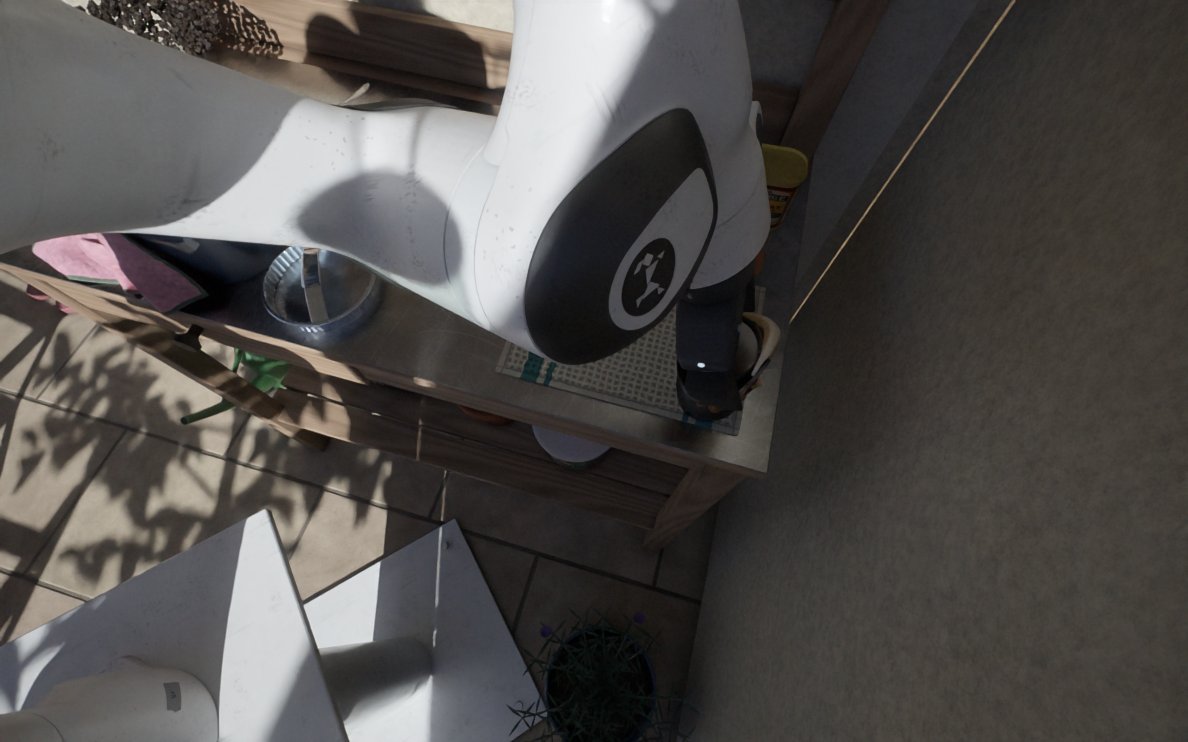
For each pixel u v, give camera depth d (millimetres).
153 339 844
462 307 222
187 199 178
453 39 702
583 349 208
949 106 612
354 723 809
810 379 865
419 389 644
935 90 627
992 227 460
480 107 742
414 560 1271
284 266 614
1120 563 268
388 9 705
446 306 240
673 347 579
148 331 832
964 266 489
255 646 529
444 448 1159
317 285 568
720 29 193
